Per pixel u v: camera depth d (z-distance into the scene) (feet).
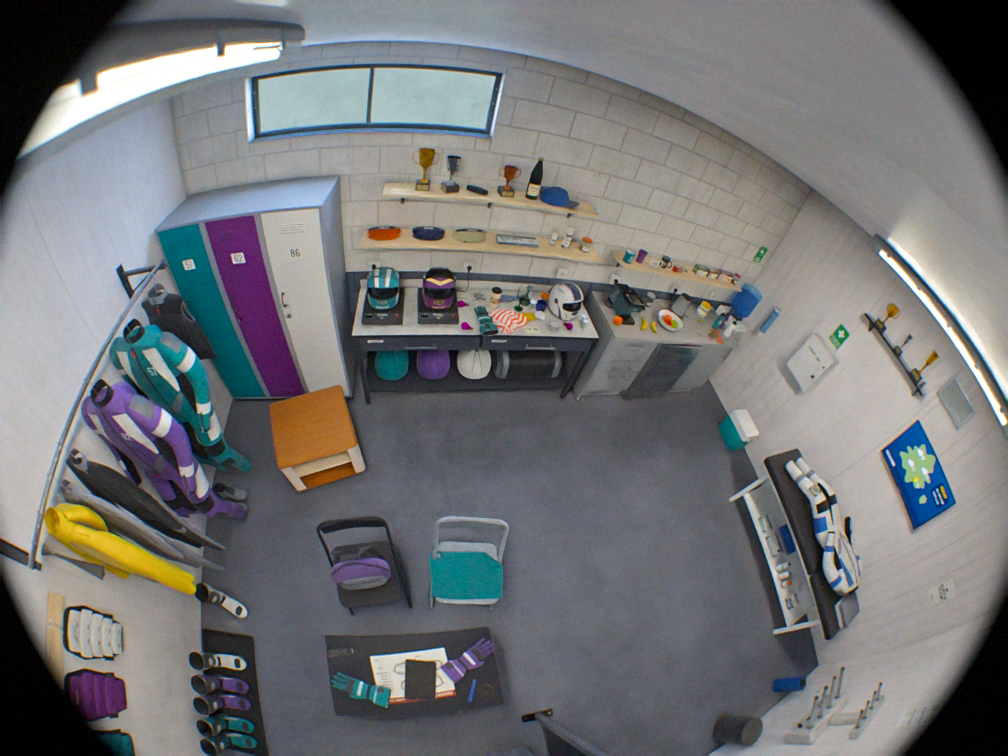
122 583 2.820
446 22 1.626
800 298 8.937
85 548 1.676
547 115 5.950
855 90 0.294
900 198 0.703
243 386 8.186
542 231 8.347
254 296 6.190
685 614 7.462
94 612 1.816
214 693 3.829
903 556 4.649
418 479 8.685
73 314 2.387
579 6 0.707
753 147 6.590
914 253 1.555
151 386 3.802
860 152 0.652
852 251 6.665
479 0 0.861
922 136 0.215
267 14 0.746
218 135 4.388
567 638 6.813
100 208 2.505
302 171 5.790
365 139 5.665
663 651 6.759
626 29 0.847
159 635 3.248
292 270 6.016
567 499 9.161
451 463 9.165
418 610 6.669
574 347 9.300
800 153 1.914
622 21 0.747
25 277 1.251
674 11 0.467
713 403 12.764
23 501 1.166
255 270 5.734
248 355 7.397
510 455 9.675
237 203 4.946
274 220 5.078
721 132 6.313
